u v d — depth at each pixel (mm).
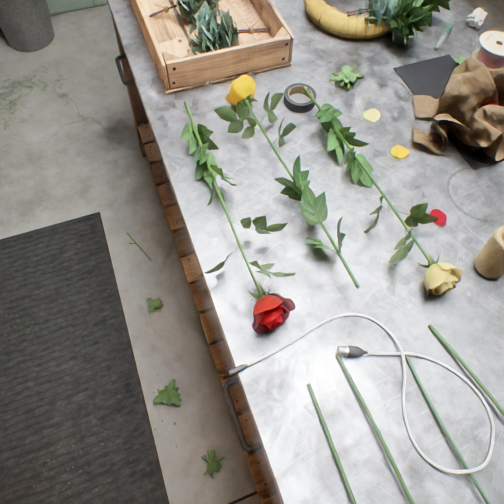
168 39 1105
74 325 1683
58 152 2128
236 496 1413
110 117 2259
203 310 1499
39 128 2205
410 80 1061
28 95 2323
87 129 2211
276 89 1035
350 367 705
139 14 1082
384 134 971
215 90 1027
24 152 2122
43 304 1723
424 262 808
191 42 1034
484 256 771
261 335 727
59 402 1538
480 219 861
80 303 1728
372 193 886
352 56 1106
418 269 800
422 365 710
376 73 1075
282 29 1034
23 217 1931
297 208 861
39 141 2160
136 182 2049
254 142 947
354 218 853
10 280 1771
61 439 1477
